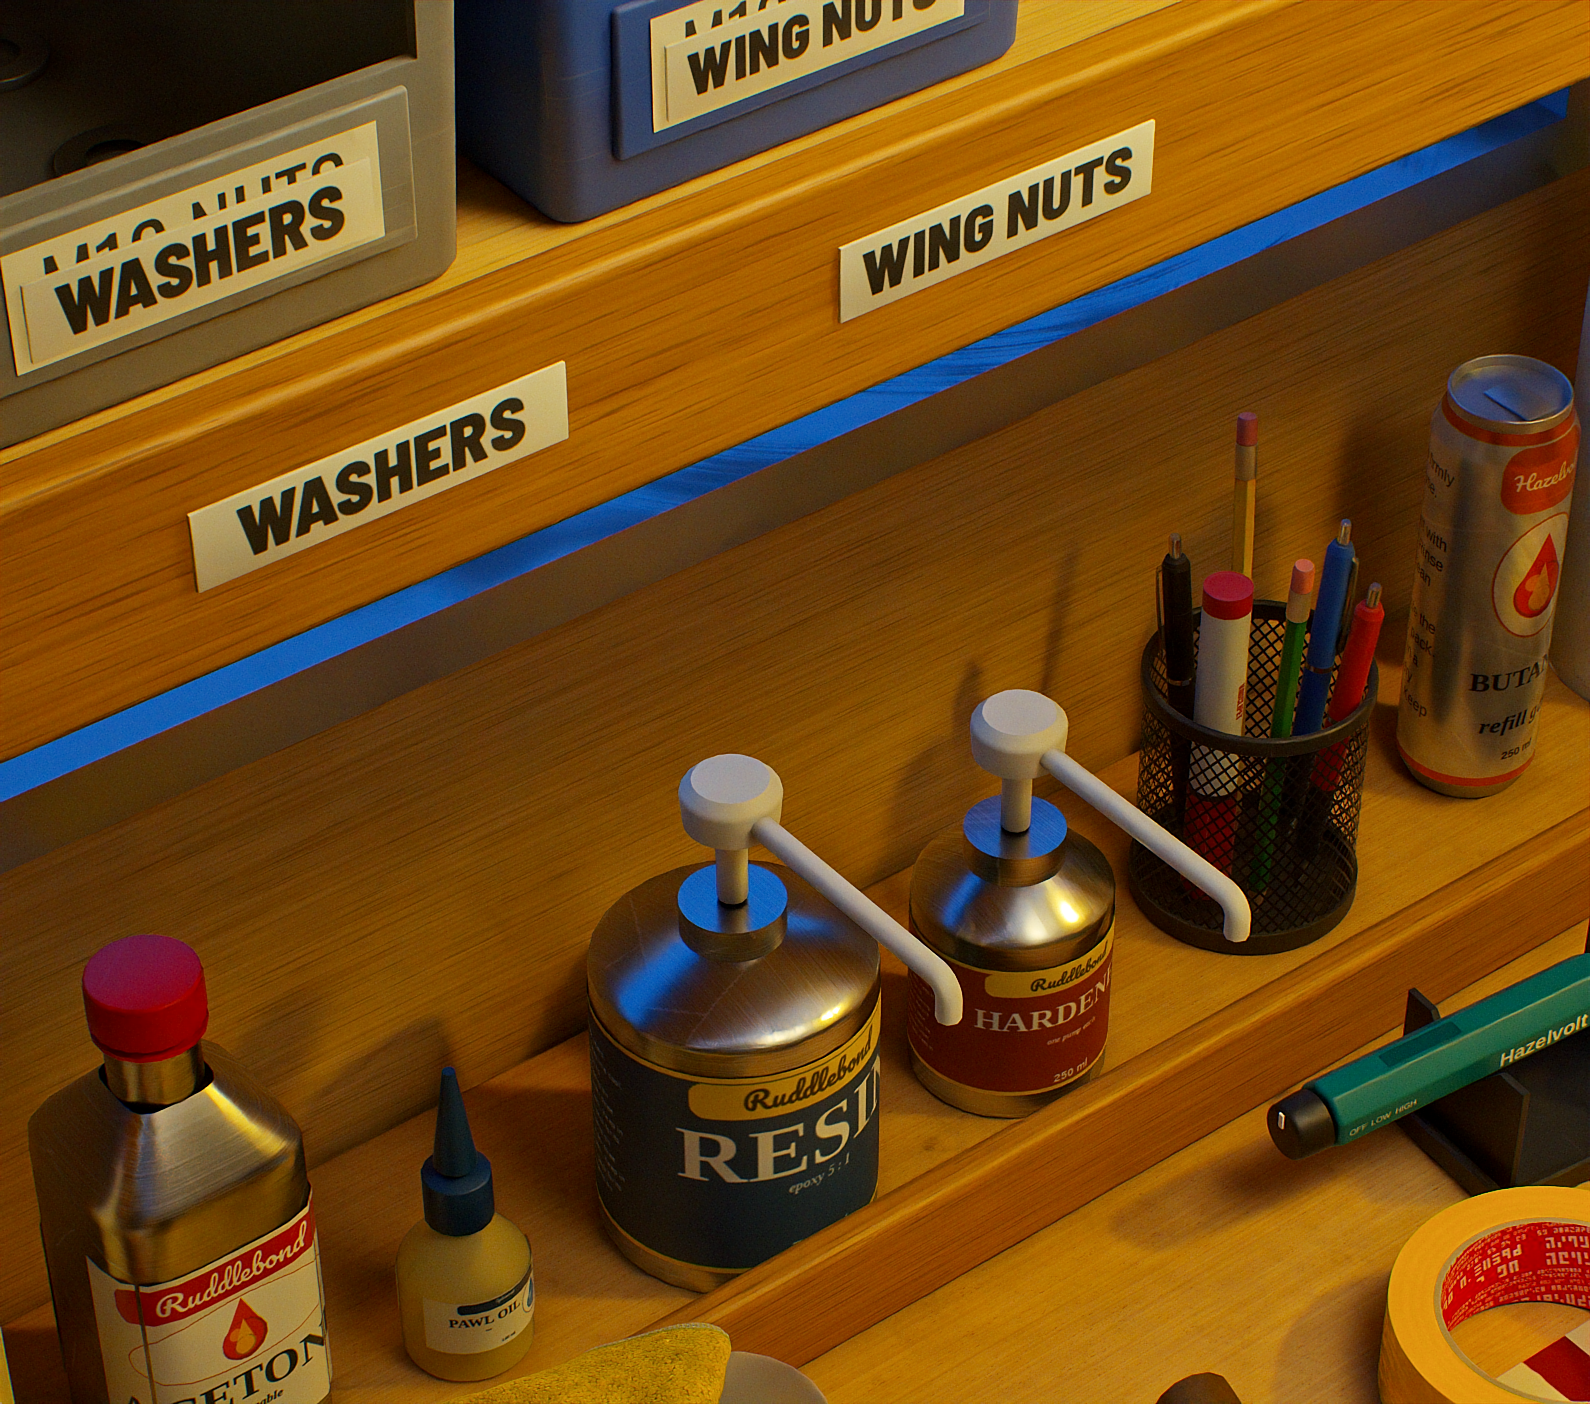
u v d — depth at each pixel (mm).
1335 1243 1352
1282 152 809
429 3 729
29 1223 1309
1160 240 800
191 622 692
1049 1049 1377
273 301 744
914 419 1369
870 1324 1318
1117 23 847
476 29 773
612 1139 1313
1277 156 809
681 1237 1317
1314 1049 1402
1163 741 1423
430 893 1348
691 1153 1291
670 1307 1328
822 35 790
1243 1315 1327
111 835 1244
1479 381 1445
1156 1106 1357
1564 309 1583
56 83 816
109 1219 1178
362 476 697
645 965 1281
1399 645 1601
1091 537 1471
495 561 1294
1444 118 836
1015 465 1423
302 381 682
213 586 688
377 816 1313
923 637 1440
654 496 1322
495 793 1342
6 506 655
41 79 817
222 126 715
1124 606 1505
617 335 720
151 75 819
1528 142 1504
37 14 837
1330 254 1464
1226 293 1439
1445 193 1488
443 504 715
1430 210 1488
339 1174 1373
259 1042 1333
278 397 679
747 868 1273
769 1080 1270
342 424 690
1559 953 1463
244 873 1288
